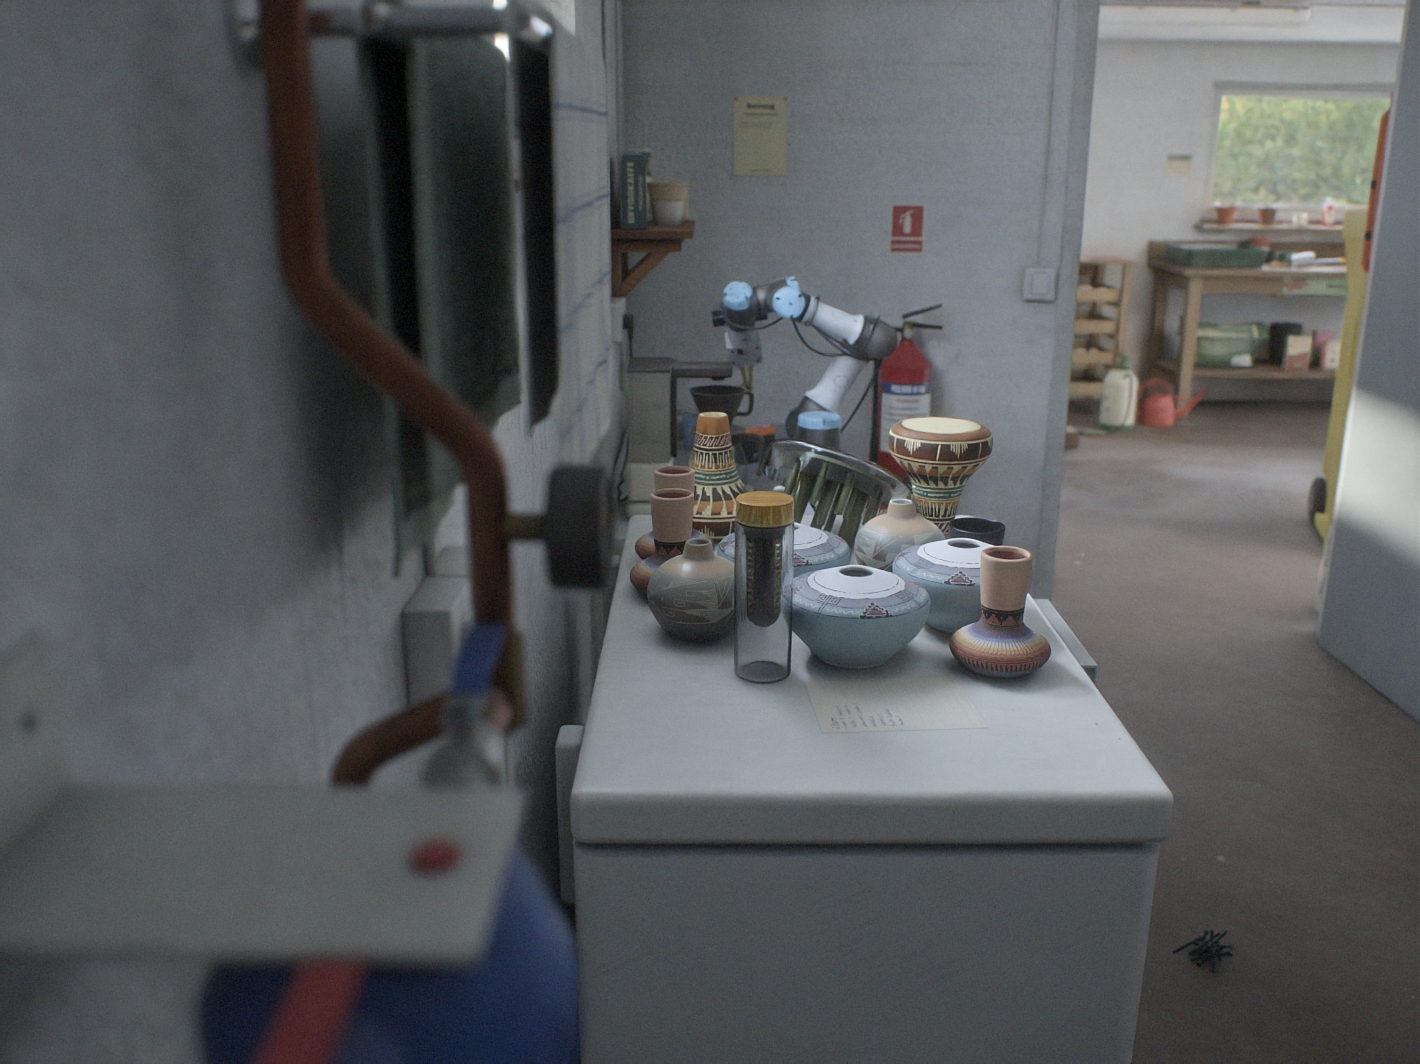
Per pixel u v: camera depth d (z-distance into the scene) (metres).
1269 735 3.372
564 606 2.108
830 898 1.329
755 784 1.315
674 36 3.454
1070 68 3.480
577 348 0.817
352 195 0.842
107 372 0.497
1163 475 6.089
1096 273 7.702
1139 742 3.333
